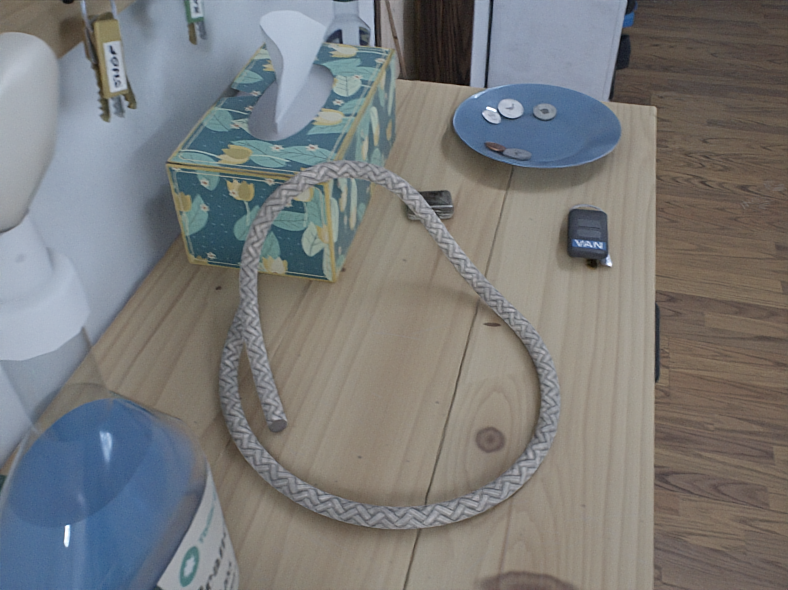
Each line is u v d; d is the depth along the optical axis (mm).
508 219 615
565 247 587
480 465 439
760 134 2378
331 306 540
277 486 421
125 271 548
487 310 536
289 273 561
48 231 458
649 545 401
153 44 537
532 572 390
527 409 469
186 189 530
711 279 1870
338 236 548
